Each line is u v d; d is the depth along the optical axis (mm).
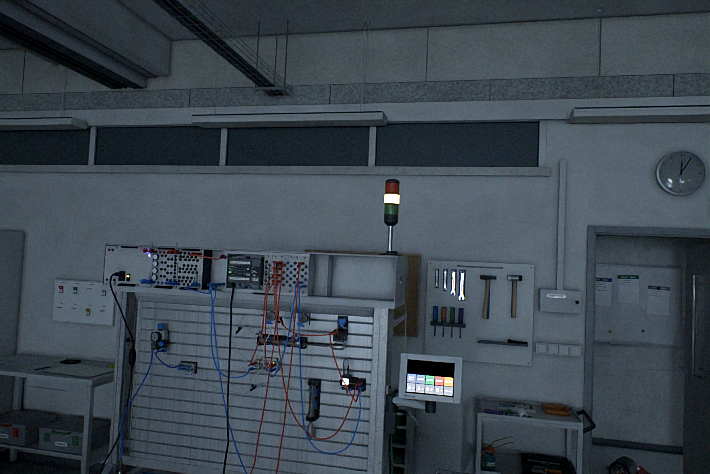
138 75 4428
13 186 4801
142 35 4128
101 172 4593
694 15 3634
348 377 2192
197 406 2397
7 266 4577
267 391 2328
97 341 4522
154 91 4515
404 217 4005
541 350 3699
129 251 2373
